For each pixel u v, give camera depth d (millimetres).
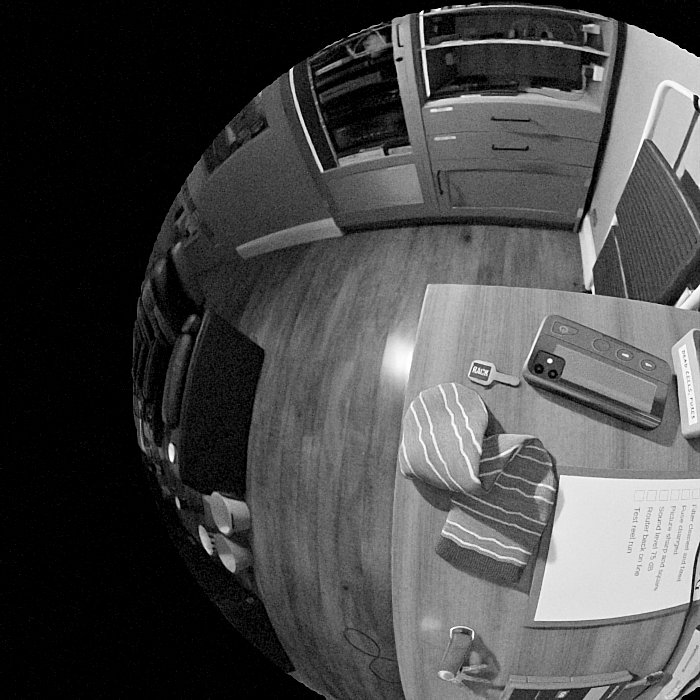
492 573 232
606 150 925
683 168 428
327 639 737
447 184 1180
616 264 643
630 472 268
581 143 907
